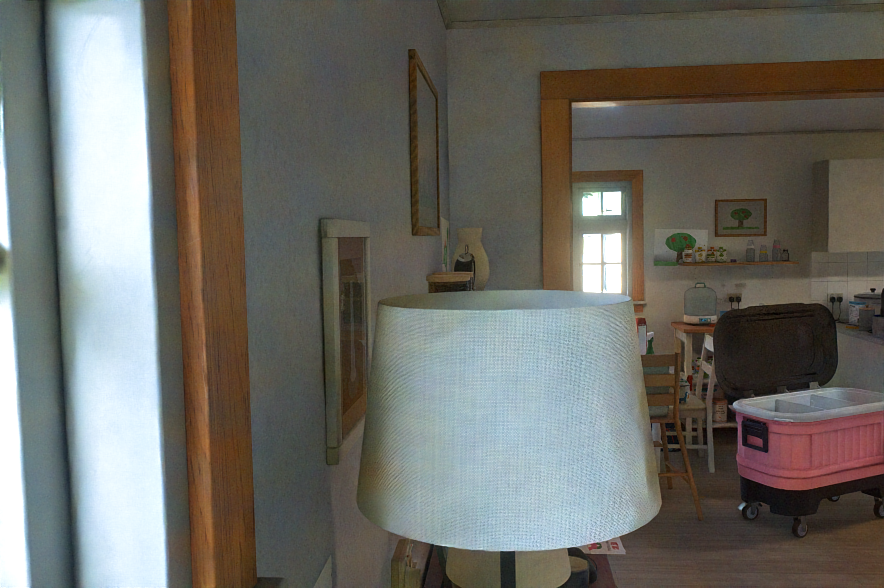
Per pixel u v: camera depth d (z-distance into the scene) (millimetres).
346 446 1011
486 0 2615
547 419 742
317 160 947
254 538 646
